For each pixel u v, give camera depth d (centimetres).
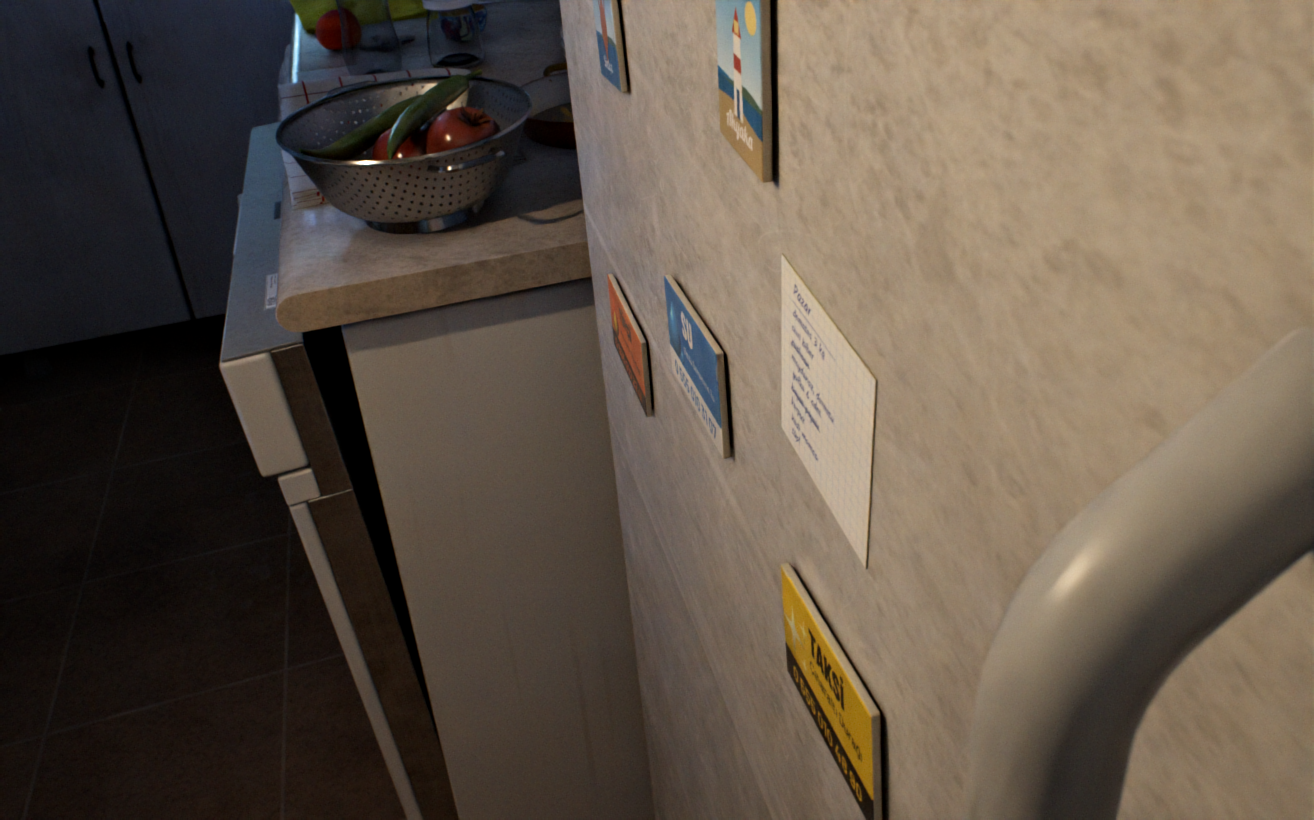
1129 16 18.6
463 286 93.4
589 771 125.6
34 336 240.9
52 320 240.7
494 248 94.7
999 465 26.0
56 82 221.6
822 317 35.7
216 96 232.5
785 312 39.3
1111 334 20.8
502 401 101.7
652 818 132.5
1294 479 14.6
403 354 96.5
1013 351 24.4
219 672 172.4
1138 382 20.2
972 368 26.4
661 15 48.4
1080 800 15.8
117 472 218.7
